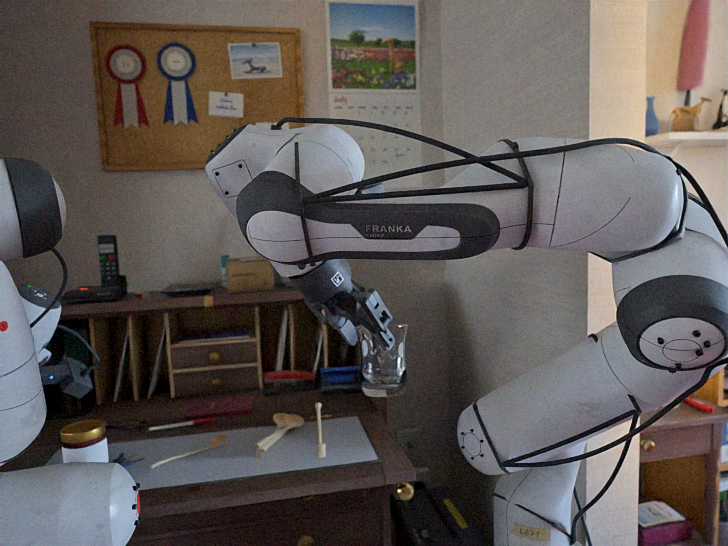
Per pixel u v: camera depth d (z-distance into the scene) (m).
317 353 1.555
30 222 0.520
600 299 1.041
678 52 1.909
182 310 1.393
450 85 1.682
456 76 1.629
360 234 0.505
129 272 1.616
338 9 1.649
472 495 1.701
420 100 1.741
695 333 0.463
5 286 0.474
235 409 1.318
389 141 1.731
